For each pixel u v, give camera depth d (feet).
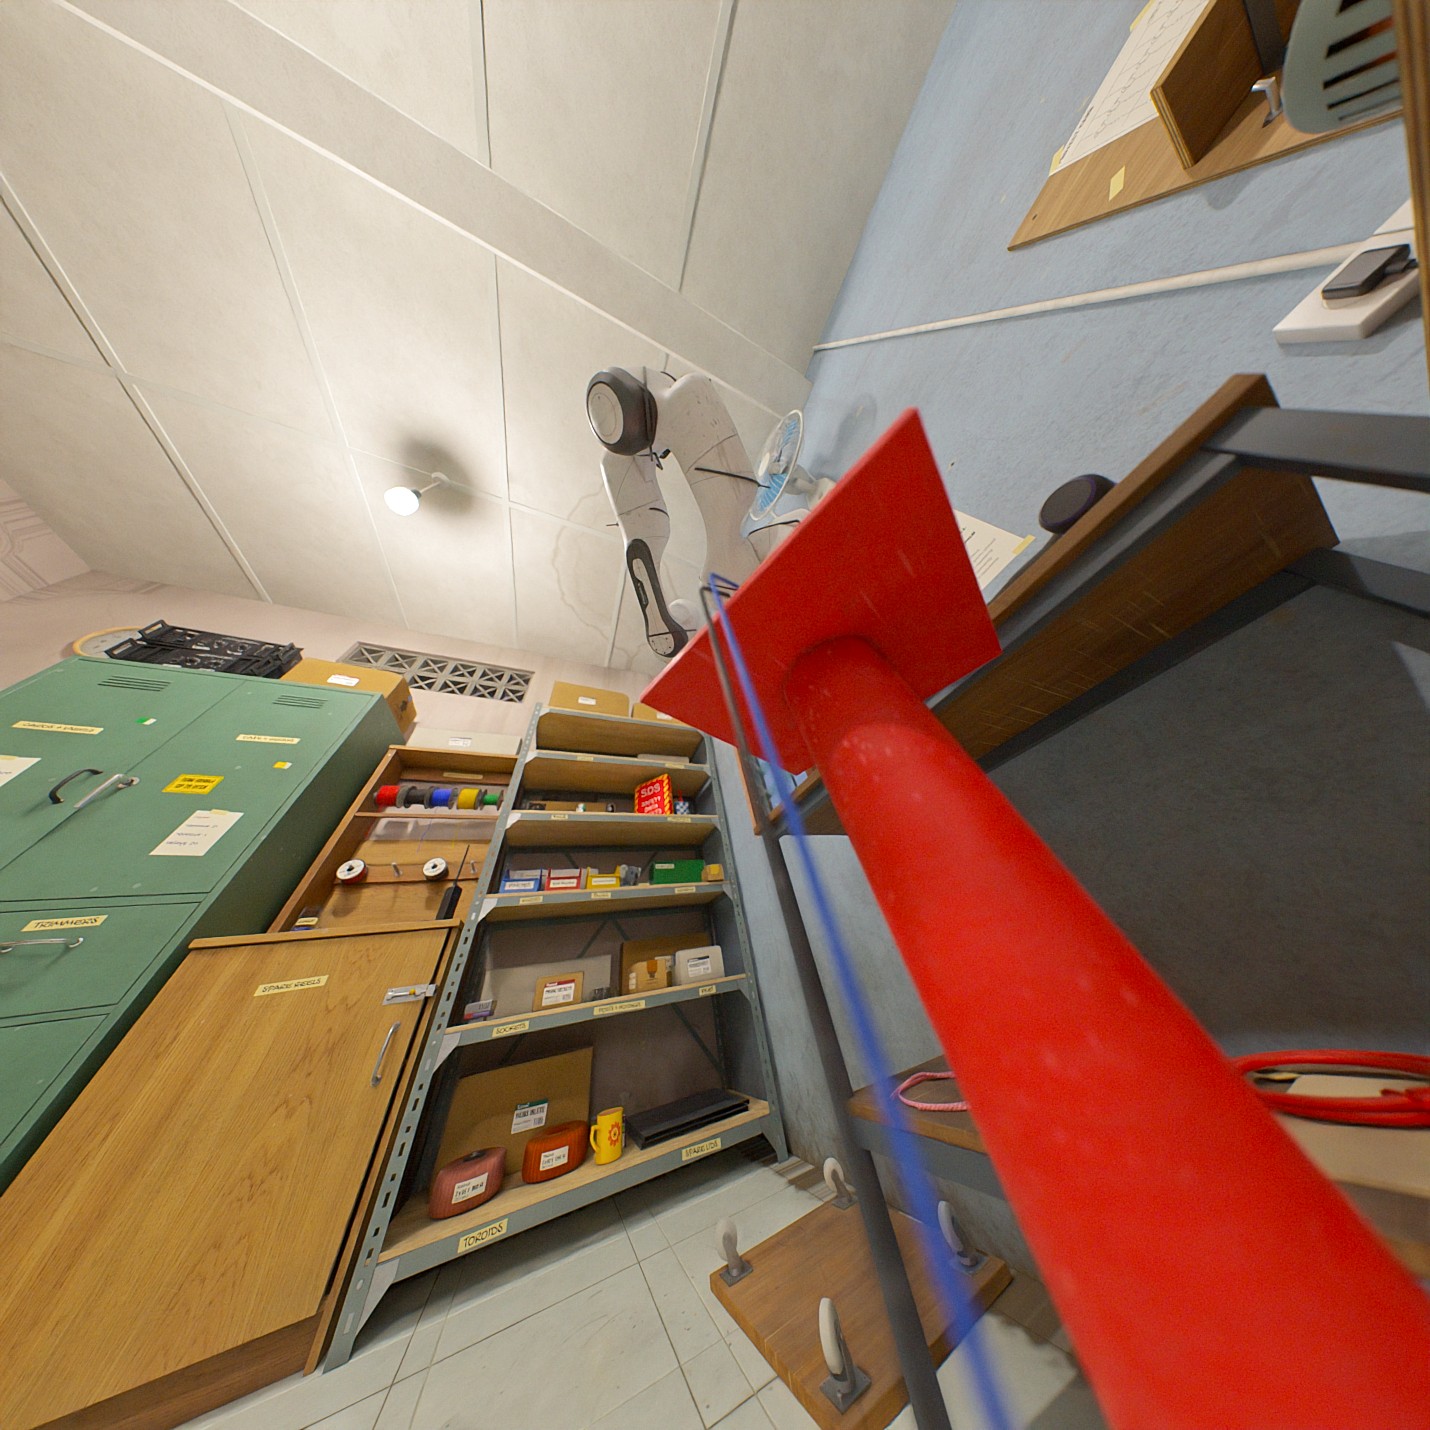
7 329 4.425
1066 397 2.290
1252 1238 0.333
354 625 8.037
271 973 3.145
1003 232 2.879
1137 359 1.980
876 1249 0.215
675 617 2.312
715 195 4.532
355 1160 2.667
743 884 5.535
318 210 4.164
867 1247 2.190
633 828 6.143
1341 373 1.386
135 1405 1.958
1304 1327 0.302
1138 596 1.380
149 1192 2.298
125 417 5.180
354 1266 2.514
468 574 7.809
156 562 6.662
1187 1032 0.439
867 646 1.075
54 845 3.150
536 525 7.263
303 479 6.082
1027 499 2.432
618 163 4.246
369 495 6.413
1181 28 1.942
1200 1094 0.395
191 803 3.715
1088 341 2.216
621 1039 4.821
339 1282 2.362
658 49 3.753
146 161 3.765
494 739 6.640
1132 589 1.344
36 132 3.552
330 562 7.166
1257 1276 0.321
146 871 3.258
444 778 6.297
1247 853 1.442
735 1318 1.951
